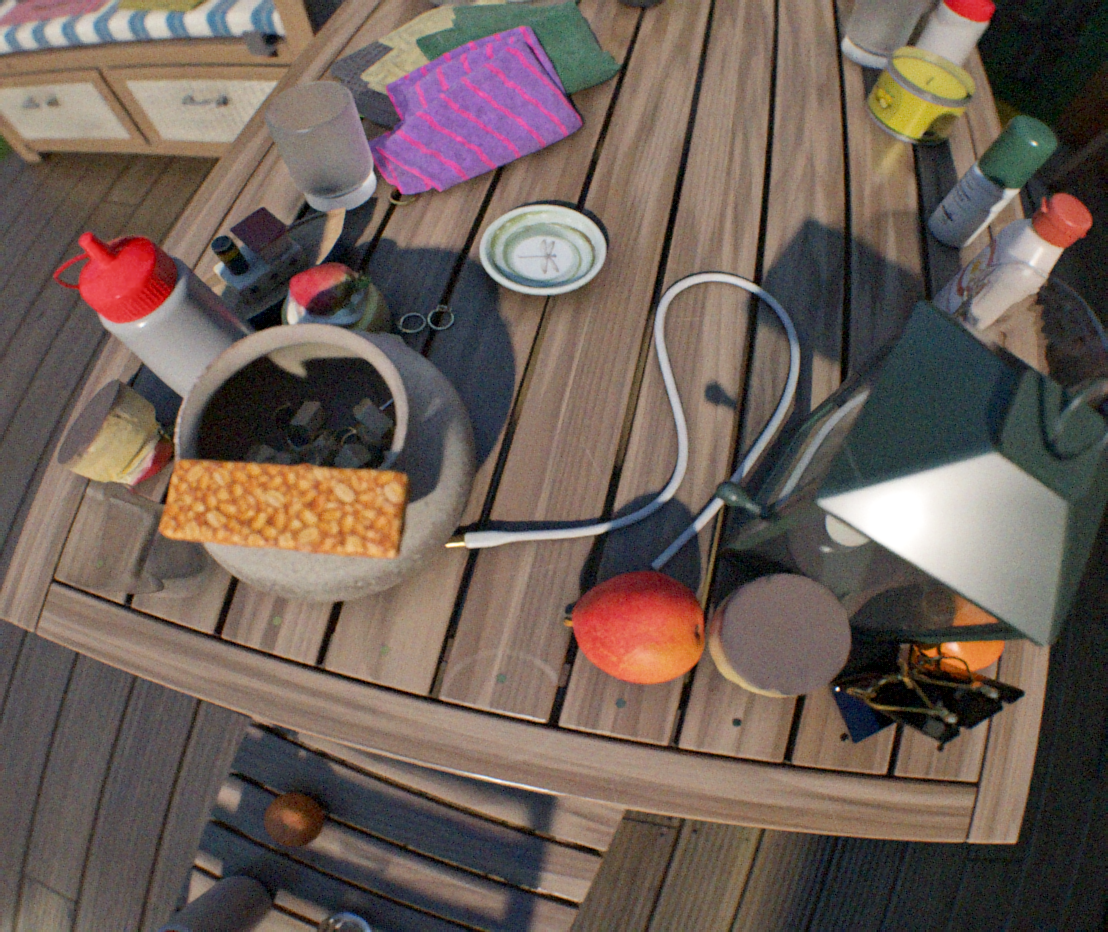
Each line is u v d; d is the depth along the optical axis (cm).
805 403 45.8
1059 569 21.9
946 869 94.0
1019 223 36.7
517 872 59.3
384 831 60.7
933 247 51.1
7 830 94.4
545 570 41.8
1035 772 99.5
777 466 42.2
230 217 52.0
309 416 40.4
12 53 110.8
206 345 35.0
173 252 50.8
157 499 43.3
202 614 40.6
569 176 53.0
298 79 58.5
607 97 56.8
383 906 57.7
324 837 60.2
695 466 44.2
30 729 102.1
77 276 137.7
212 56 107.6
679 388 46.2
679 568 41.9
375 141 54.2
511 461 44.3
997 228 52.3
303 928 56.4
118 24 102.0
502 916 57.5
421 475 32.5
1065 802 96.8
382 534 27.7
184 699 105.7
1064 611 22.9
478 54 49.8
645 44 60.1
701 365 46.8
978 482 22.3
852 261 50.4
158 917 90.8
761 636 33.9
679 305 48.5
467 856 59.9
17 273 138.7
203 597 41.0
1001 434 21.4
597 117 55.7
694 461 44.3
